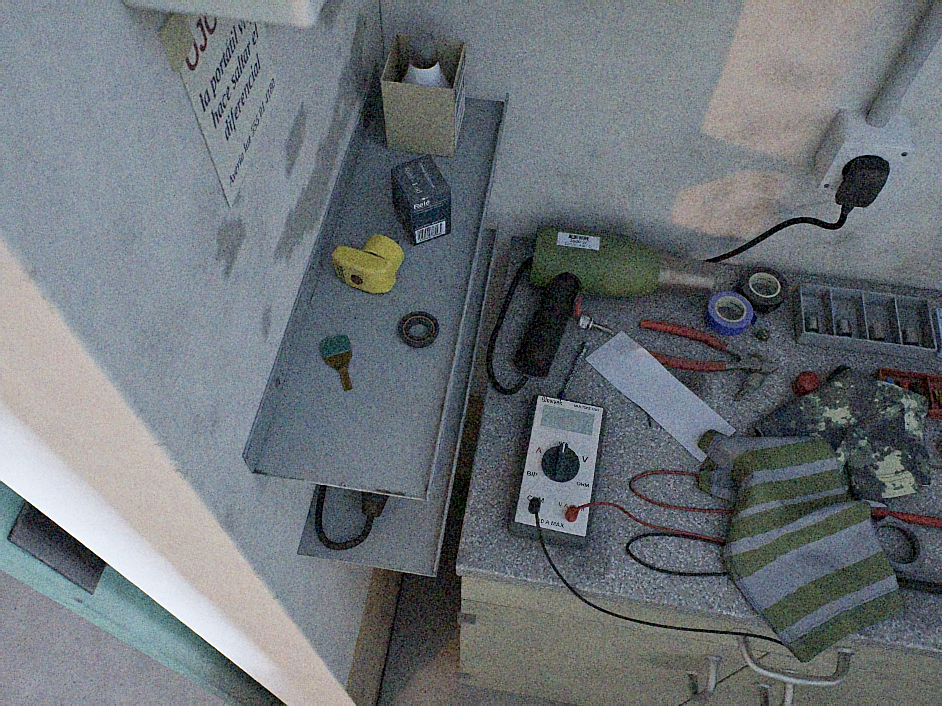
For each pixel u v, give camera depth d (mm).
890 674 919
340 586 1008
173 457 454
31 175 296
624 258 918
